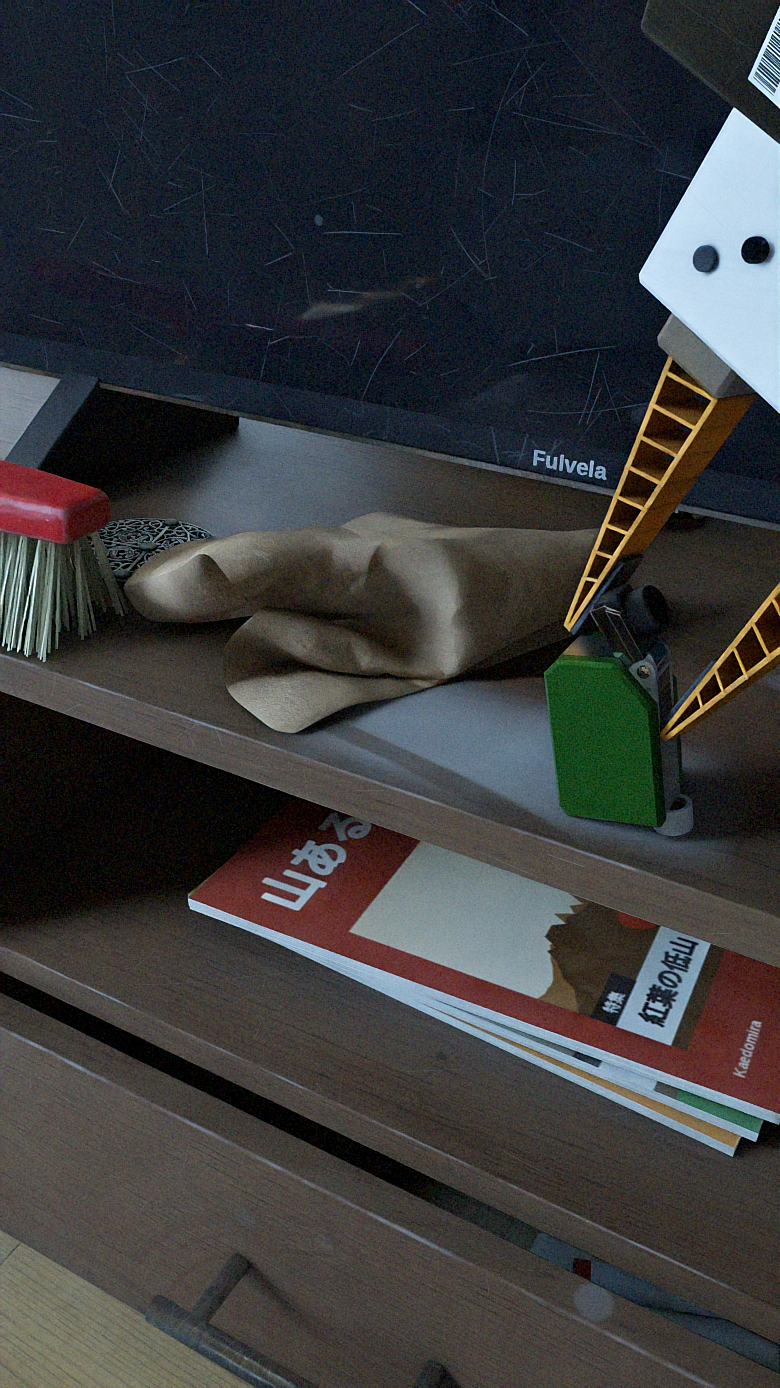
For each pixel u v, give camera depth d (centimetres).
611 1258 47.0
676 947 57.7
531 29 44.0
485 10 44.4
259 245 53.2
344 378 54.1
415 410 53.0
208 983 57.1
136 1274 61.1
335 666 45.8
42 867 64.1
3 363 63.7
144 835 66.8
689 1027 53.2
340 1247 51.0
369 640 46.0
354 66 47.7
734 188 27.9
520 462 51.8
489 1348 49.0
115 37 52.3
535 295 48.2
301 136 50.1
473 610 45.3
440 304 50.3
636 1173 48.7
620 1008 54.1
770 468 46.6
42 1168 61.1
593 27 42.9
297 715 43.3
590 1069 52.3
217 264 54.7
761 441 46.3
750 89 19.8
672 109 42.8
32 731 62.5
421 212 49.0
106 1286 69.2
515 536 47.2
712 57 20.1
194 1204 55.3
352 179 49.8
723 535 60.3
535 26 43.9
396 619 47.6
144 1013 55.4
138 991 56.5
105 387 61.0
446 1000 54.8
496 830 39.1
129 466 64.8
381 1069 52.9
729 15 19.5
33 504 45.4
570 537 48.2
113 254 57.3
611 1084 51.9
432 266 49.8
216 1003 56.0
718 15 19.7
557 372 49.1
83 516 45.7
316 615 47.3
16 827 63.4
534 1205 47.8
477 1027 54.5
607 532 36.2
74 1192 60.5
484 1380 50.1
